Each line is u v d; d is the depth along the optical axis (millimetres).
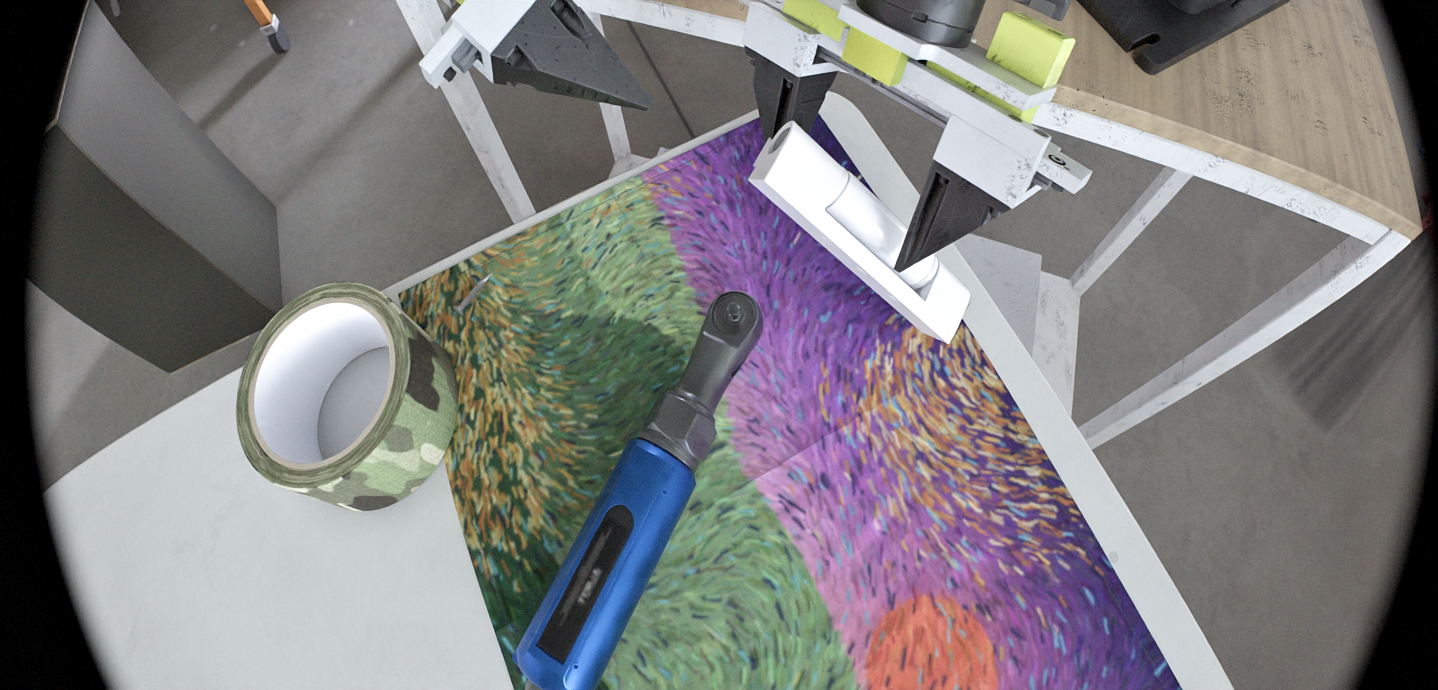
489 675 313
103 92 800
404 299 397
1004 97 252
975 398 366
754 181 317
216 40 1552
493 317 391
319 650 317
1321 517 1026
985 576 328
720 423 363
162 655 311
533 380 375
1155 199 823
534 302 395
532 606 326
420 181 1340
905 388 369
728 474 351
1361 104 411
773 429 361
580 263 405
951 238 293
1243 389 1128
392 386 312
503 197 819
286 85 1469
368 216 1308
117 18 1642
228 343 1185
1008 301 931
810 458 354
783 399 368
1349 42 438
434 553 337
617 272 402
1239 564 1004
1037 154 249
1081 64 418
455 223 1296
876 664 313
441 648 318
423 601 327
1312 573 988
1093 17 436
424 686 311
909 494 345
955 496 344
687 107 1404
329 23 1549
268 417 319
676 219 417
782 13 324
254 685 308
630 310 392
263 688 308
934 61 267
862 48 277
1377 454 1064
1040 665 310
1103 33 430
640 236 412
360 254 1272
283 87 1467
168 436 363
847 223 327
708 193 424
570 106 1411
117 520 341
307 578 331
